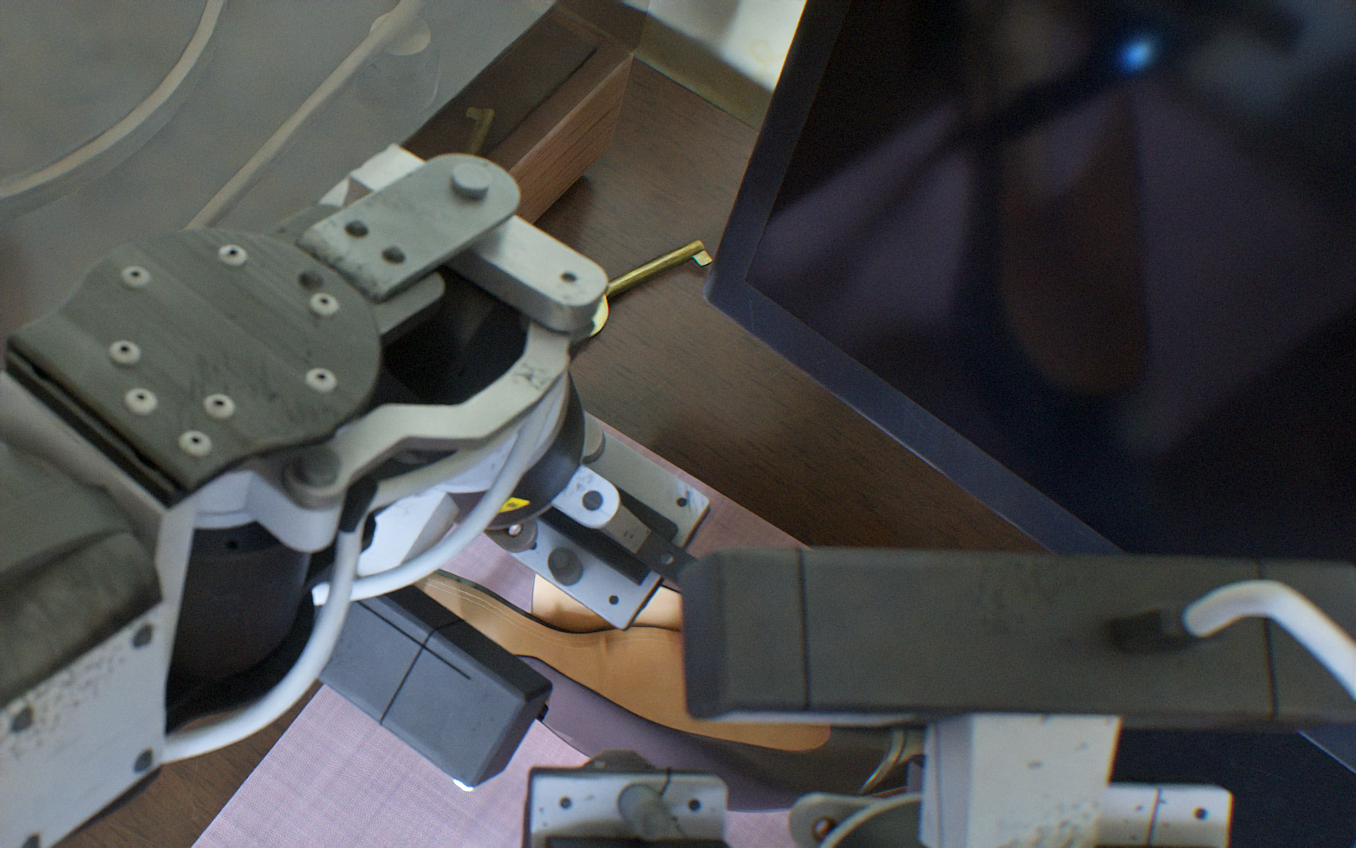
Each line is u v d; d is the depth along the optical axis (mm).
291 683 422
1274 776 678
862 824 401
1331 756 682
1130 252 574
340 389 388
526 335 473
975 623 357
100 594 352
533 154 757
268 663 445
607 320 799
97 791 377
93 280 401
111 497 369
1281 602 315
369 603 509
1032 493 668
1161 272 570
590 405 776
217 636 422
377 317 409
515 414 415
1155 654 358
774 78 886
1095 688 355
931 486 757
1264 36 501
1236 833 666
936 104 595
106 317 393
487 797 679
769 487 756
